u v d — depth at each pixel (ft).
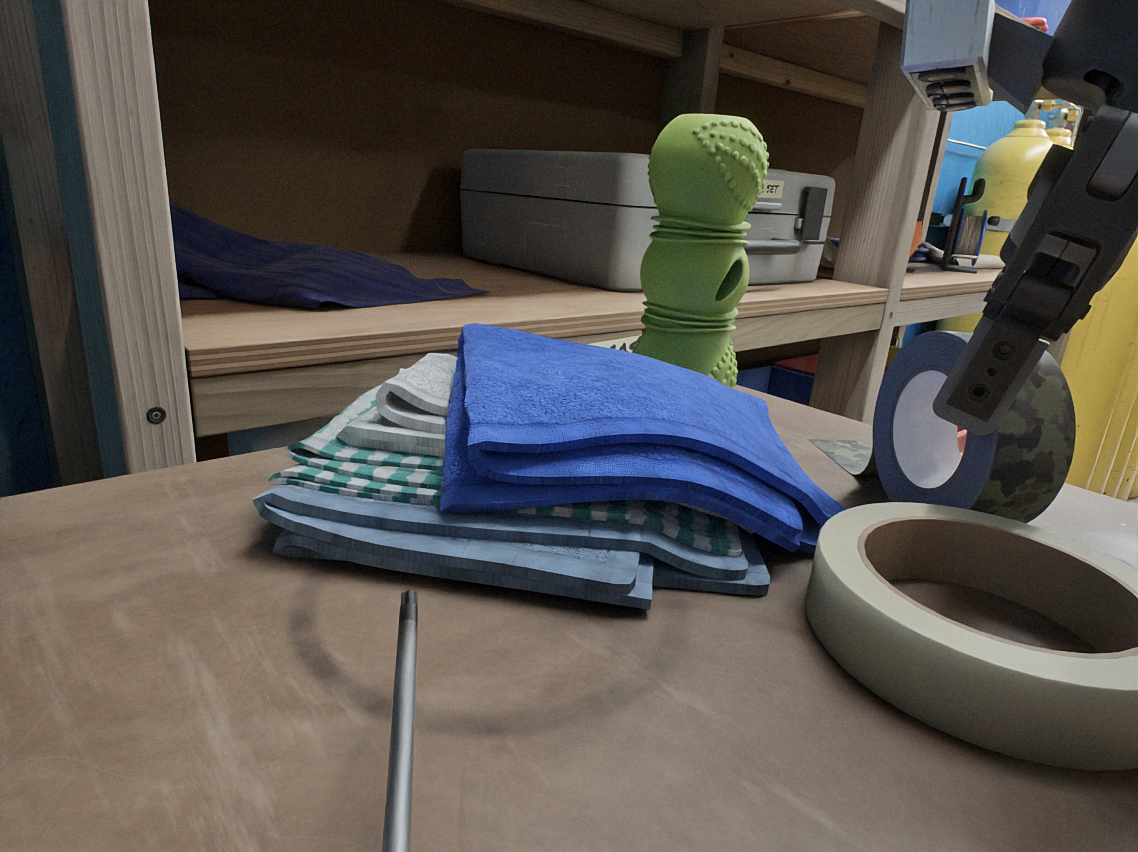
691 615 0.744
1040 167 0.812
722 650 0.691
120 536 0.814
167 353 1.339
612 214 2.419
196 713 0.564
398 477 0.848
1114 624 0.714
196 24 2.479
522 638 0.687
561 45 3.475
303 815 0.483
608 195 2.418
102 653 0.624
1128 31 0.723
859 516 0.819
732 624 0.734
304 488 0.827
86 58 1.139
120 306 1.267
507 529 0.781
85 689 0.581
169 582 0.734
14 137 2.028
